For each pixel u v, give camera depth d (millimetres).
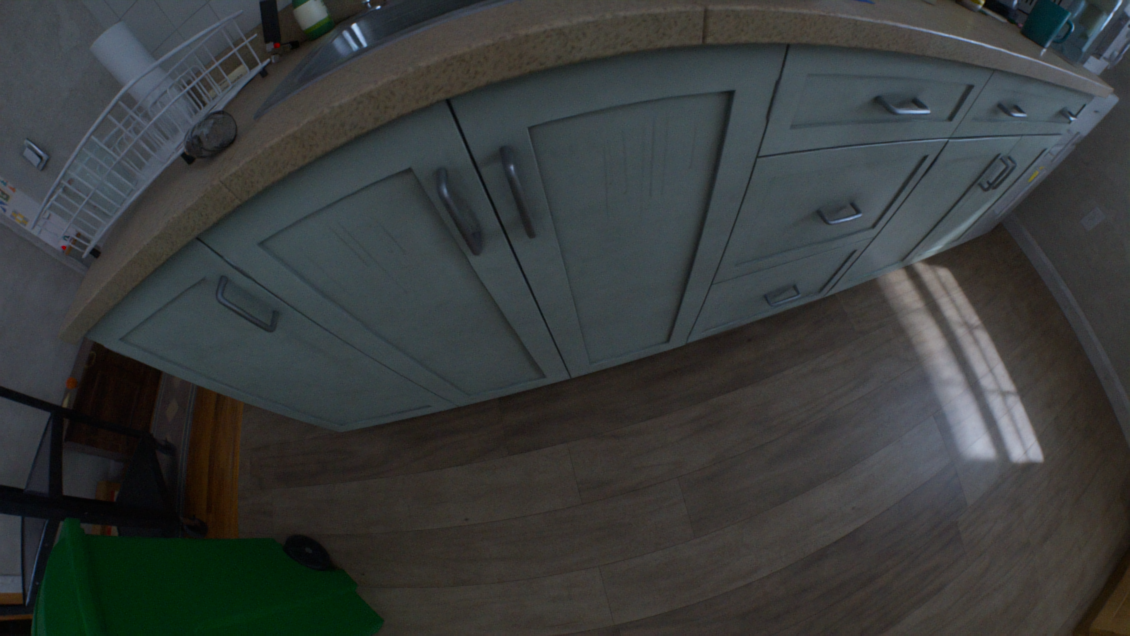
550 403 989
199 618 310
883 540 622
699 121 309
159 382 1340
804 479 765
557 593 740
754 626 609
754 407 886
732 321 865
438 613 734
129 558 277
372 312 462
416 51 202
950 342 816
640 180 371
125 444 995
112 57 223
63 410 553
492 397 903
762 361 941
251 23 398
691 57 238
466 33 201
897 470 699
